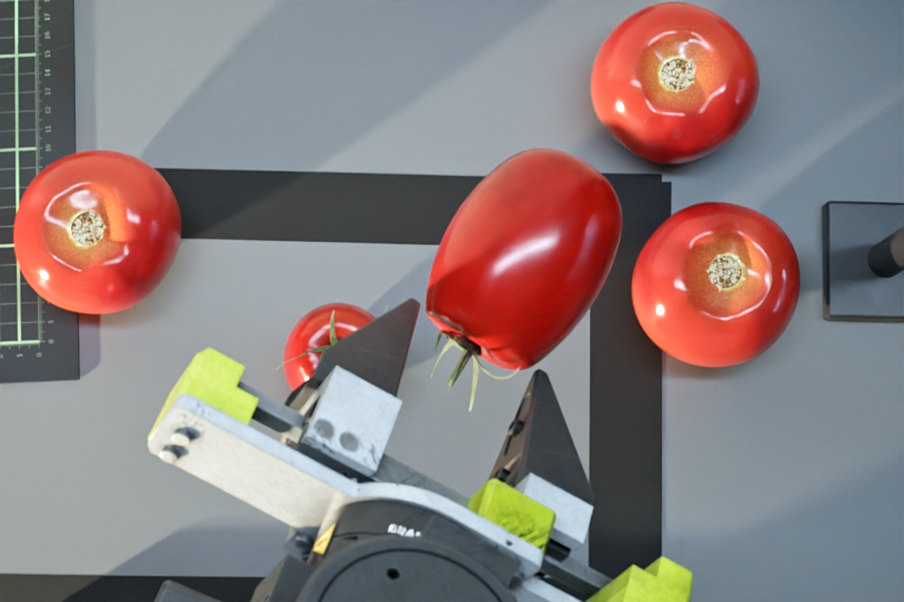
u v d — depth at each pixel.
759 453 0.878
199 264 0.889
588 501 0.546
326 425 0.504
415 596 0.401
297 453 0.499
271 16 0.905
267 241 0.890
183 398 0.493
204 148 0.896
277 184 0.894
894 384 0.883
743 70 0.836
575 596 0.869
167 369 0.882
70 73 0.898
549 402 0.575
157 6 0.905
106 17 0.904
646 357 0.884
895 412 0.881
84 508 0.873
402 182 0.894
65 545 0.871
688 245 0.825
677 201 0.894
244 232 0.891
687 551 0.872
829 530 0.874
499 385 0.882
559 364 0.883
